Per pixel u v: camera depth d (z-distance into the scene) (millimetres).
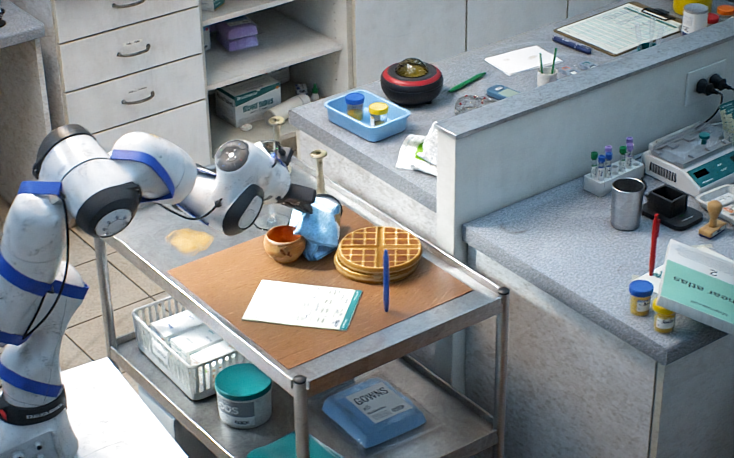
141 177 2767
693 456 3216
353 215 3514
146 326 3563
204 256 3375
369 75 5592
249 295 3236
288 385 2964
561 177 3537
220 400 3383
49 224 2723
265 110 5593
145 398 3660
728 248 3289
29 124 4991
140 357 3632
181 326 3624
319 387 2970
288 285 3260
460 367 3586
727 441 3272
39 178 2762
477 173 3366
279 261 3340
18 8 4813
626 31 4268
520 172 3447
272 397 3489
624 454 3210
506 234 3354
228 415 3384
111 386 3288
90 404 3235
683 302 2963
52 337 2959
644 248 3295
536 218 3411
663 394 3061
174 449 3102
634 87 3565
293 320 3147
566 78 3504
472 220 3408
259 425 3401
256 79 5604
